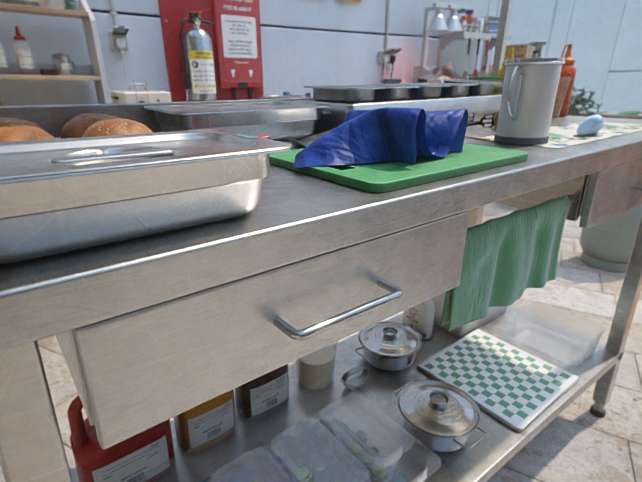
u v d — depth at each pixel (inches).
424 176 20.74
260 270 15.12
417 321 53.84
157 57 96.90
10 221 11.25
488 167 23.89
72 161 13.64
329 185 20.68
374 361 47.09
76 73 85.89
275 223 15.42
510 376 47.27
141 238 14.00
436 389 41.64
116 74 93.01
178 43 98.07
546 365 49.11
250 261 14.75
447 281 23.39
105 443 13.75
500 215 132.97
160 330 13.78
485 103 45.10
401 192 19.46
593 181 32.14
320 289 17.64
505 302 30.52
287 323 16.23
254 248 14.70
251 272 14.90
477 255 26.22
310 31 118.32
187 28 98.36
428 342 53.81
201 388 15.39
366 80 135.03
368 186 19.36
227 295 14.95
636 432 53.49
